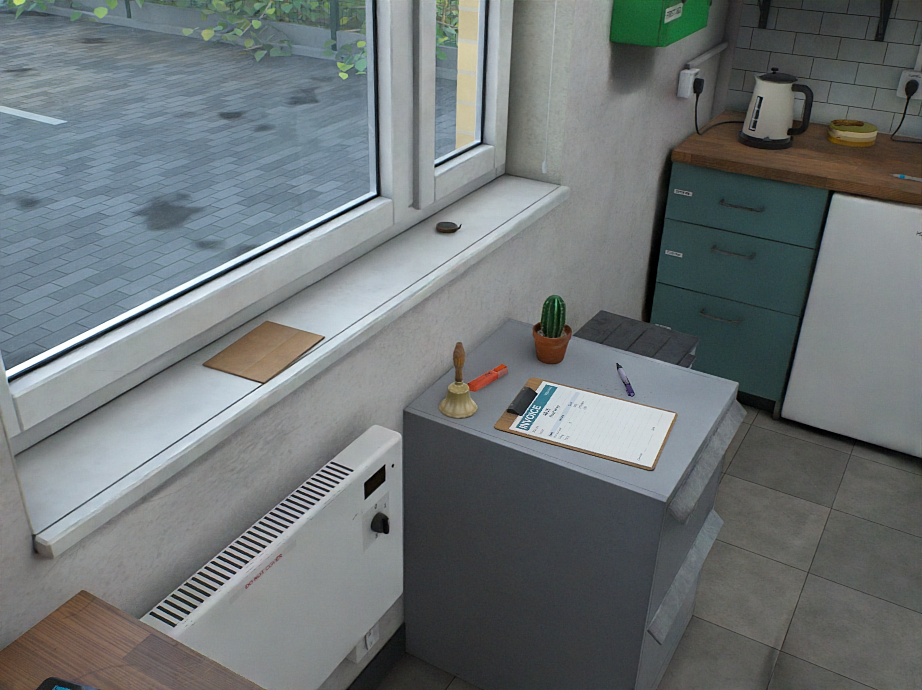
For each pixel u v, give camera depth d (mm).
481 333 2200
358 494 1680
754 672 2269
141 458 1314
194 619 1352
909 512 2824
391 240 2032
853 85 3209
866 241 2804
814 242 2909
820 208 2856
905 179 2788
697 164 2975
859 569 2598
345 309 1735
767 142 3021
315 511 1568
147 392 1467
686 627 2392
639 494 1722
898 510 2831
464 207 2221
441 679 2227
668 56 2869
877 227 2771
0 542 1128
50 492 1243
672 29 2356
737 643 2349
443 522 2030
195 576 1419
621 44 2493
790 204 2898
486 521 1960
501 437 1867
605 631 1915
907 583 2554
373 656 2154
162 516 1374
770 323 3095
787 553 2649
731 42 3363
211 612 1381
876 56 3137
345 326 1676
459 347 1876
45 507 1216
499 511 1927
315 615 1661
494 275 2176
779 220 2936
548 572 1929
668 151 3142
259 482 1568
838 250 2857
